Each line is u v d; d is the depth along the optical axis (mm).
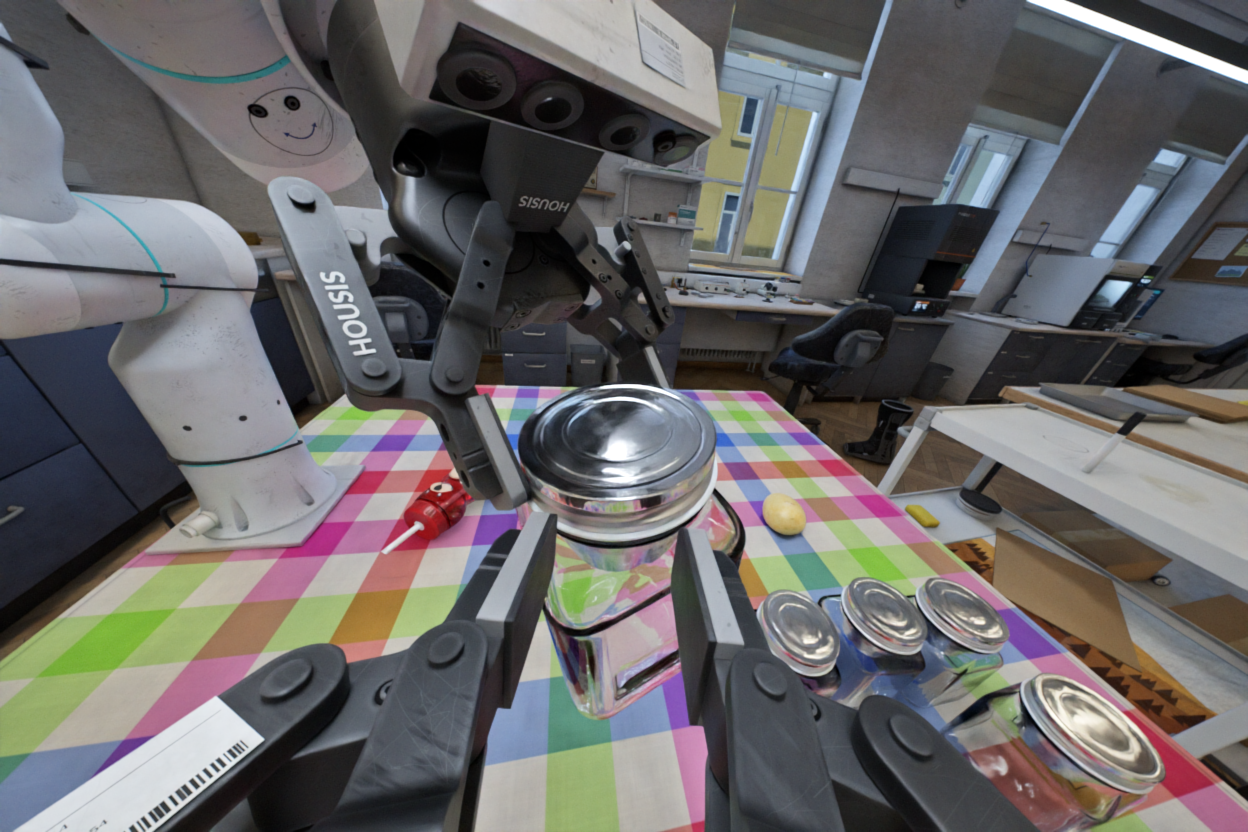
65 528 1000
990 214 2460
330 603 420
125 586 409
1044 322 3392
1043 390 1076
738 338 3081
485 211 110
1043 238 3269
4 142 259
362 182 2110
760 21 2153
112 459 1108
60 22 1428
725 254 3073
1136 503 583
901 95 2482
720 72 2207
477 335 106
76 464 1025
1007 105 2699
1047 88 2696
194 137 1874
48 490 967
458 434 100
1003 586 768
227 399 416
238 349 416
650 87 85
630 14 80
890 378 2961
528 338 2152
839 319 1667
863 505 703
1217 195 3504
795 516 577
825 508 682
